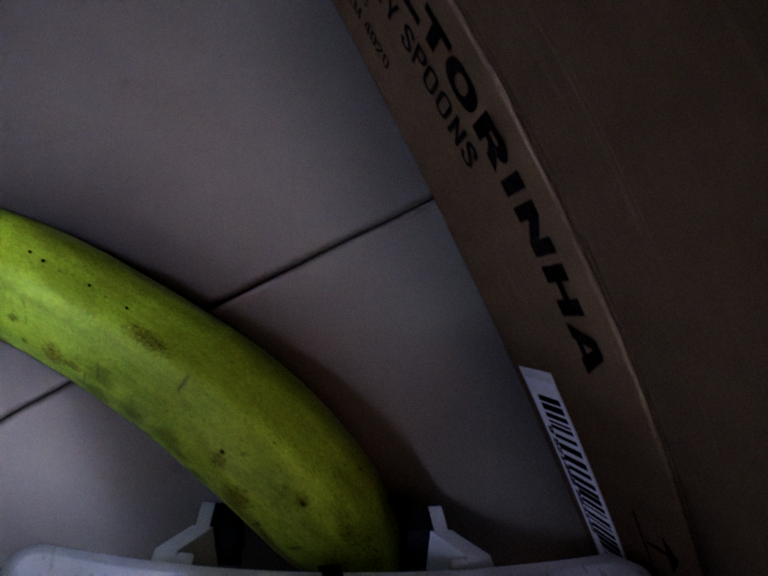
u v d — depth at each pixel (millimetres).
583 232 133
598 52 72
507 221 176
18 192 219
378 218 237
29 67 221
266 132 233
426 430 235
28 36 222
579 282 147
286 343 230
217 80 231
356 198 236
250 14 234
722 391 81
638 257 99
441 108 183
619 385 150
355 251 235
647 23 54
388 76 218
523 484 238
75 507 216
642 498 164
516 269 187
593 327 151
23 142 220
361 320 234
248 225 230
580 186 116
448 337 237
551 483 240
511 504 237
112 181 225
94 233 223
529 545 238
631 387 143
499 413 238
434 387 236
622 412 155
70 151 223
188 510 222
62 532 215
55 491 215
